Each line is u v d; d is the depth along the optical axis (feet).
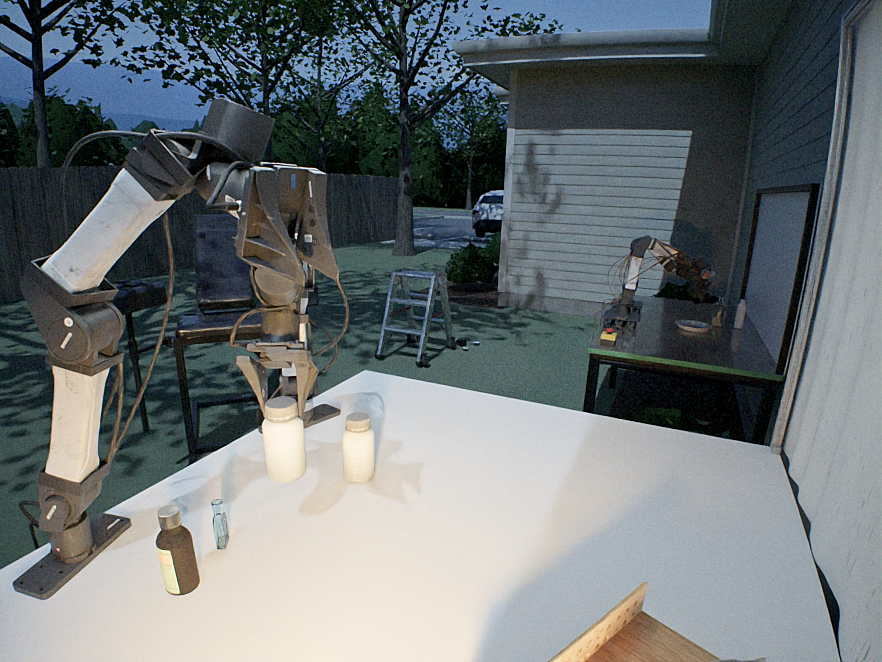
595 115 18.844
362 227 45.243
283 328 2.496
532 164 20.343
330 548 2.670
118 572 2.396
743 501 3.131
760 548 2.684
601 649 1.818
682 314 10.643
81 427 2.194
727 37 13.595
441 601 2.337
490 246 31.981
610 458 3.661
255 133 1.886
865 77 2.716
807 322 3.470
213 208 1.714
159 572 2.423
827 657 1.949
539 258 21.185
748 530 2.843
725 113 16.924
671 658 1.766
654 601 2.335
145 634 2.052
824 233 3.284
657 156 18.288
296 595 2.340
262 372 2.586
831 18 6.772
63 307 1.962
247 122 1.856
